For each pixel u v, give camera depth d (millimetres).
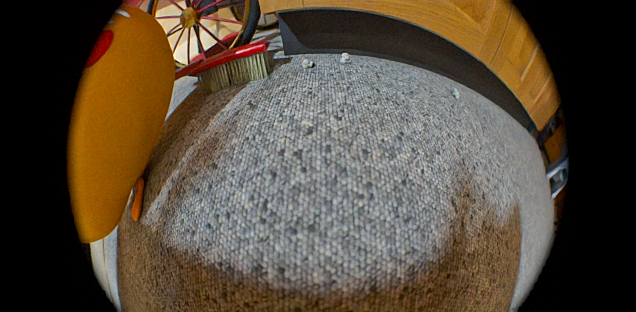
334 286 80
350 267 87
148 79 63
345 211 109
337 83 191
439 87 207
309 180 123
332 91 181
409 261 84
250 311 65
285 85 193
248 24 165
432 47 187
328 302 73
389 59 246
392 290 73
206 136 154
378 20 171
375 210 108
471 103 194
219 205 112
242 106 176
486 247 66
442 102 180
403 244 92
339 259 91
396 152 133
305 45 236
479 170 116
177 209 106
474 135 146
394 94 181
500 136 148
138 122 68
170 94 112
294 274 86
